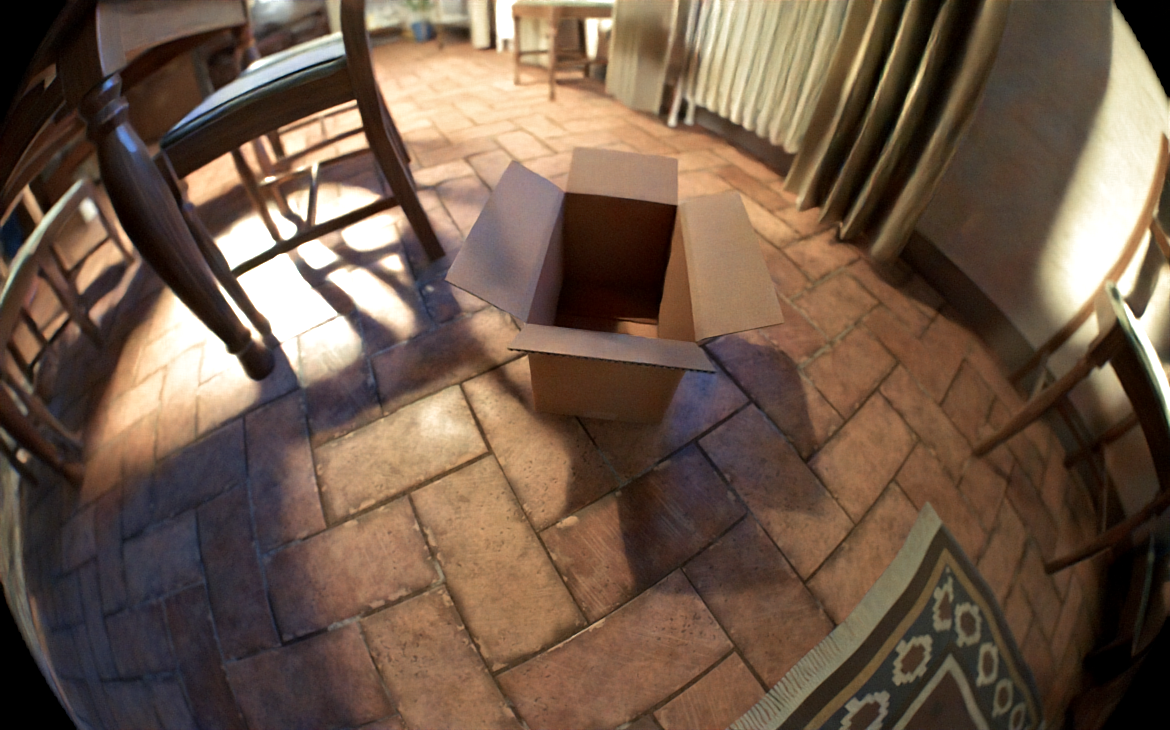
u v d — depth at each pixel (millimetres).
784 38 796
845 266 874
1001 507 470
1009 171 527
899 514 483
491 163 1059
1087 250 383
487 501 485
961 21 358
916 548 444
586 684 354
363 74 425
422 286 722
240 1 527
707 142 1281
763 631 392
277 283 717
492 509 480
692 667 368
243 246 806
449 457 519
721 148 1257
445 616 390
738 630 395
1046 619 291
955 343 741
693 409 591
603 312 696
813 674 345
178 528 372
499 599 410
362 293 704
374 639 357
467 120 1303
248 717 235
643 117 1397
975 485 505
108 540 297
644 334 674
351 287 715
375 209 615
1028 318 613
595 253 687
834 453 552
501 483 502
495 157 1086
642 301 719
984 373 686
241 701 247
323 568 400
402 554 430
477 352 633
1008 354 698
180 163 320
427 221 689
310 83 389
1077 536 380
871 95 656
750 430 573
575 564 444
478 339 650
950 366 690
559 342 352
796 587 426
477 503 483
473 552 443
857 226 833
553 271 585
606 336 393
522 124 1276
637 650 382
